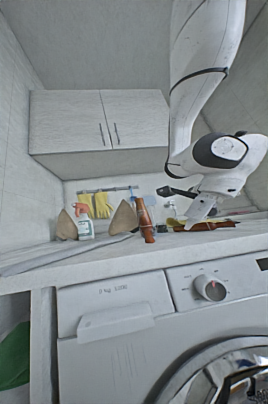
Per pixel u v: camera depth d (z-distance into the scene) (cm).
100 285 19.0
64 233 46.9
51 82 84.4
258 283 20.7
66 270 14.2
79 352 16.6
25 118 56.3
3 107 44.5
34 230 47.1
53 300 20.4
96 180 85.5
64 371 16.0
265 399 13.1
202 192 26.5
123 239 29.1
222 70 18.1
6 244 34.9
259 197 83.1
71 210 77.6
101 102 65.8
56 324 19.9
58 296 18.1
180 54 18.1
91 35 66.0
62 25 61.6
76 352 16.6
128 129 61.0
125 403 15.4
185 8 15.8
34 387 15.0
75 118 60.9
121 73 84.5
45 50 69.2
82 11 58.3
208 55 16.7
